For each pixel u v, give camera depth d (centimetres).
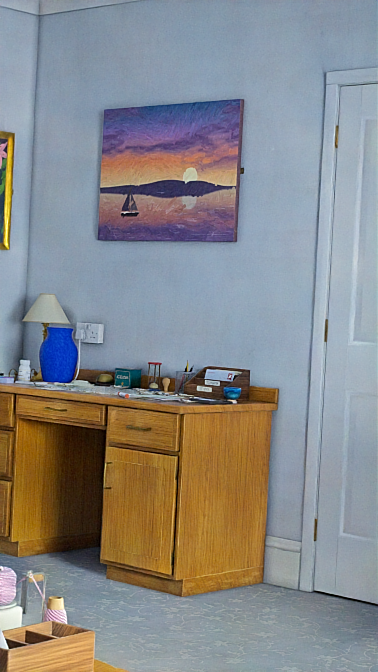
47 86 673.1
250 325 585.4
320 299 559.5
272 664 443.9
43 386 602.9
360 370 547.8
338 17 557.8
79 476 627.1
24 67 673.0
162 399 548.4
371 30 547.0
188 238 606.4
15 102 670.0
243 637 478.1
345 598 550.9
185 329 610.0
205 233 599.9
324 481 558.4
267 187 580.6
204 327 602.6
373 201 545.6
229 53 595.9
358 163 550.4
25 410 592.1
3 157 665.7
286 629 493.3
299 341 567.9
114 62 642.6
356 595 547.1
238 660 446.8
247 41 589.3
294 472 568.4
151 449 545.2
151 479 542.1
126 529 550.7
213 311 599.3
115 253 639.9
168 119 615.7
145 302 626.5
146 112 624.8
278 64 577.9
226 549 556.2
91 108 652.3
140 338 628.2
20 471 601.0
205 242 603.1
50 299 649.1
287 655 456.4
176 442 534.1
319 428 559.9
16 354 678.7
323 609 529.4
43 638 227.7
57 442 616.1
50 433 612.8
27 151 677.2
